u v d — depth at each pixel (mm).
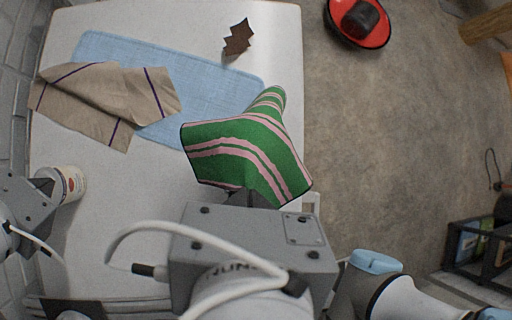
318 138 1466
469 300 1073
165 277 146
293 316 102
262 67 554
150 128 518
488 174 1724
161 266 150
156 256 521
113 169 509
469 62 1704
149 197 520
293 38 565
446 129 1628
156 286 519
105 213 505
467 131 1674
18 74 494
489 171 1734
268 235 163
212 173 317
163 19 523
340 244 1488
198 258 135
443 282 1419
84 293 491
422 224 1589
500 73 1810
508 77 1829
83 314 447
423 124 1588
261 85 551
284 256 145
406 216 1563
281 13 562
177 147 526
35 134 477
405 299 279
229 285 116
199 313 98
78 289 489
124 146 511
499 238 1108
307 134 1457
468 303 1045
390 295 296
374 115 1523
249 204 238
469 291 1178
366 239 1515
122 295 507
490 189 1718
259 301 105
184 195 531
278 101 351
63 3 575
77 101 491
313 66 1465
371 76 1524
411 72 1578
